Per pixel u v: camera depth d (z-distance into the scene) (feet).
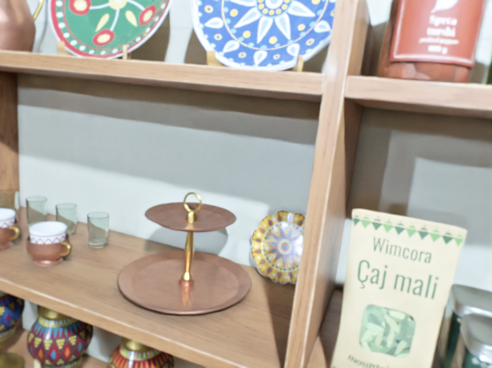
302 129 2.341
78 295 2.012
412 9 1.248
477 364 1.333
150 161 2.791
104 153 2.936
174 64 1.498
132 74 1.575
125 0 2.199
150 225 2.881
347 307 1.496
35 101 3.115
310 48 1.723
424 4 1.222
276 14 1.873
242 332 1.839
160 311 1.944
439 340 1.797
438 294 1.381
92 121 2.931
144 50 2.666
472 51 1.245
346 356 1.514
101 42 2.170
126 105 2.793
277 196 2.469
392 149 2.168
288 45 1.806
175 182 2.740
